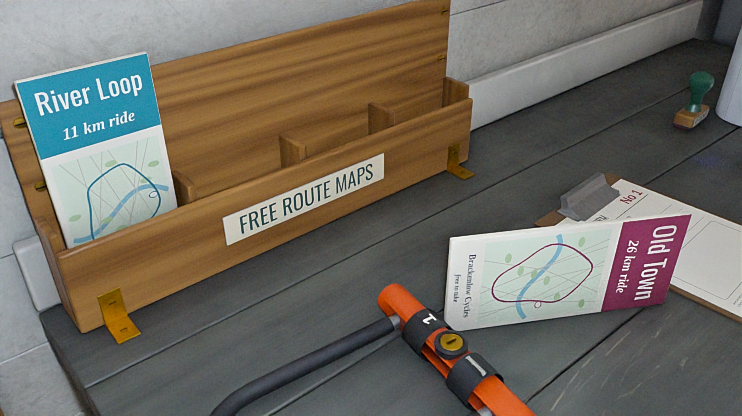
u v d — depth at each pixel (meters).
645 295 0.590
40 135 0.495
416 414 0.496
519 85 0.929
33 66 0.521
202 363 0.541
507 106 0.932
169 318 0.587
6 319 0.596
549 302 0.572
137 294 0.586
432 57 0.775
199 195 0.641
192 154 0.616
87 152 0.525
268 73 0.634
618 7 1.052
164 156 0.571
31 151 0.519
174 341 0.563
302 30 0.640
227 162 0.646
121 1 0.543
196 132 0.609
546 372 0.532
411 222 0.715
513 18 0.890
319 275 0.637
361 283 0.627
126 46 0.562
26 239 0.569
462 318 0.562
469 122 0.798
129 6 0.549
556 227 0.529
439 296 0.611
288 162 0.676
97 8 0.533
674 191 0.768
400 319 0.551
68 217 0.537
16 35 0.503
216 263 0.631
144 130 0.549
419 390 0.516
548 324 0.579
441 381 0.524
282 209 0.655
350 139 0.744
